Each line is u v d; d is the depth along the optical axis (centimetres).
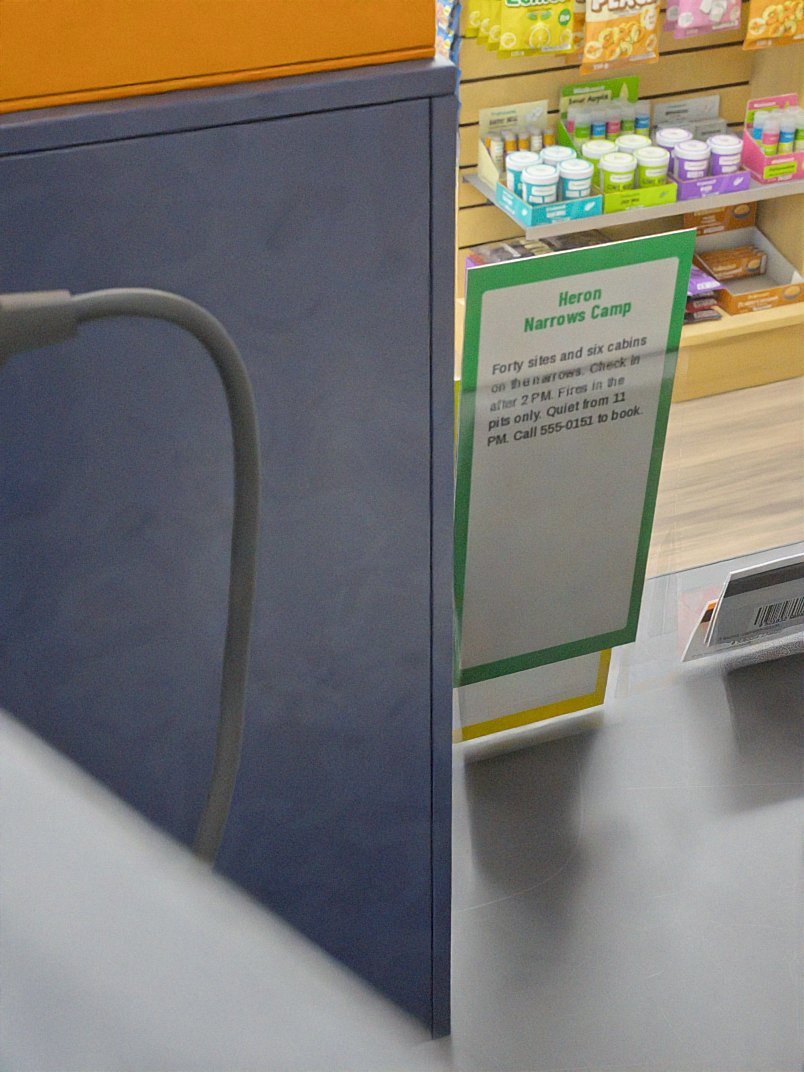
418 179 45.9
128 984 7.0
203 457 47.8
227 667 39.5
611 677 84.1
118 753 52.1
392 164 45.3
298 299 46.4
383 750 56.2
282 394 47.7
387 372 48.7
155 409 46.4
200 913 7.5
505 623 72.9
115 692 50.8
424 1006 63.7
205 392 46.7
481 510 68.4
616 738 80.1
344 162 44.8
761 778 77.6
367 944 60.8
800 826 74.9
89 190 42.6
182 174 43.3
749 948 68.9
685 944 69.1
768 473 285.4
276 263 45.5
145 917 7.4
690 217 310.9
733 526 271.5
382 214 46.0
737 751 79.2
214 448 47.8
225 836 55.5
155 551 48.8
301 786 55.6
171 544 48.9
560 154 281.8
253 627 51.5
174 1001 6.9
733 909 70.7
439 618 54.2
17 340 34.1
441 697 56.0
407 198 46.0
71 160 42.0
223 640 51.4
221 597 50.5
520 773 78.1
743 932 69.6
